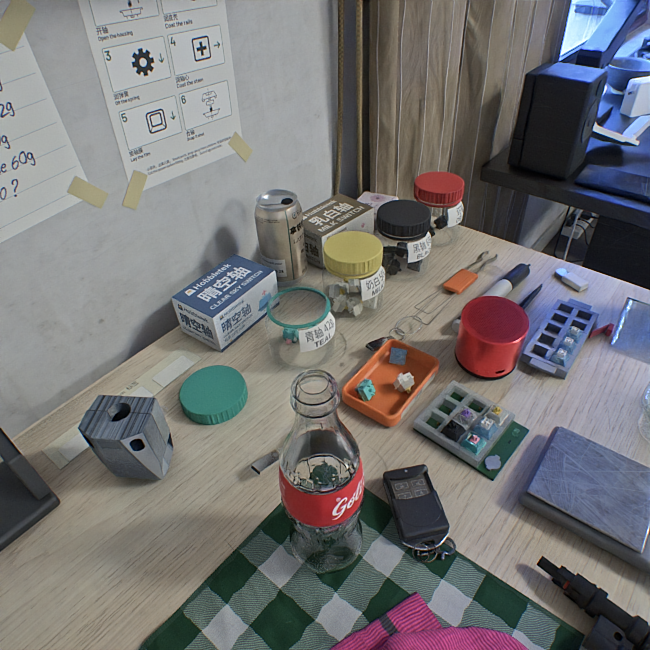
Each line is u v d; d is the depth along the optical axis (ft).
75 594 1.095
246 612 1.053
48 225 1.387
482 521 1.186
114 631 1.035
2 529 1.178
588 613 0.992
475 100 2.471
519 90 2.946
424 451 1.343
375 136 2.177
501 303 1.489
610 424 1.377
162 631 1.025
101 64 1.317
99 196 1.470
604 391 1.467
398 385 1.465
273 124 1.904
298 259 1.854
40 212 1.353
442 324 1.725
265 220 1.726
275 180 2.040
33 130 1.253
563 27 3.063
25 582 1.118
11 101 1.186
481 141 2.626
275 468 1.325
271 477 1.305
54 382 1.607
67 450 1.389
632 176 2.457
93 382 1.732
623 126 3.043
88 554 1.165
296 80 1.902
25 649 1.011
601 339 1.633
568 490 1.164
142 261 1.691
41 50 1.192
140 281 1.718
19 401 1.534
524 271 1.854
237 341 1.708
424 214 1.807
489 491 1.244
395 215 1.810
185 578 1.115
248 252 2.090
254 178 1.943
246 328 1.730
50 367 1.574
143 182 1.567
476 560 1.117
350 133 2.301
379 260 1.647
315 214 2.031
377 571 1.106
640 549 1.048
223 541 1.178
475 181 2.779
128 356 1.810
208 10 1.494
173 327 1.928
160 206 1.657
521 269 1.853
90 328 1.635
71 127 1.327
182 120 1.586
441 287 1.883
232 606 1.064
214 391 1.476
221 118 1.701
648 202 2.309
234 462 1.344
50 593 1.098
